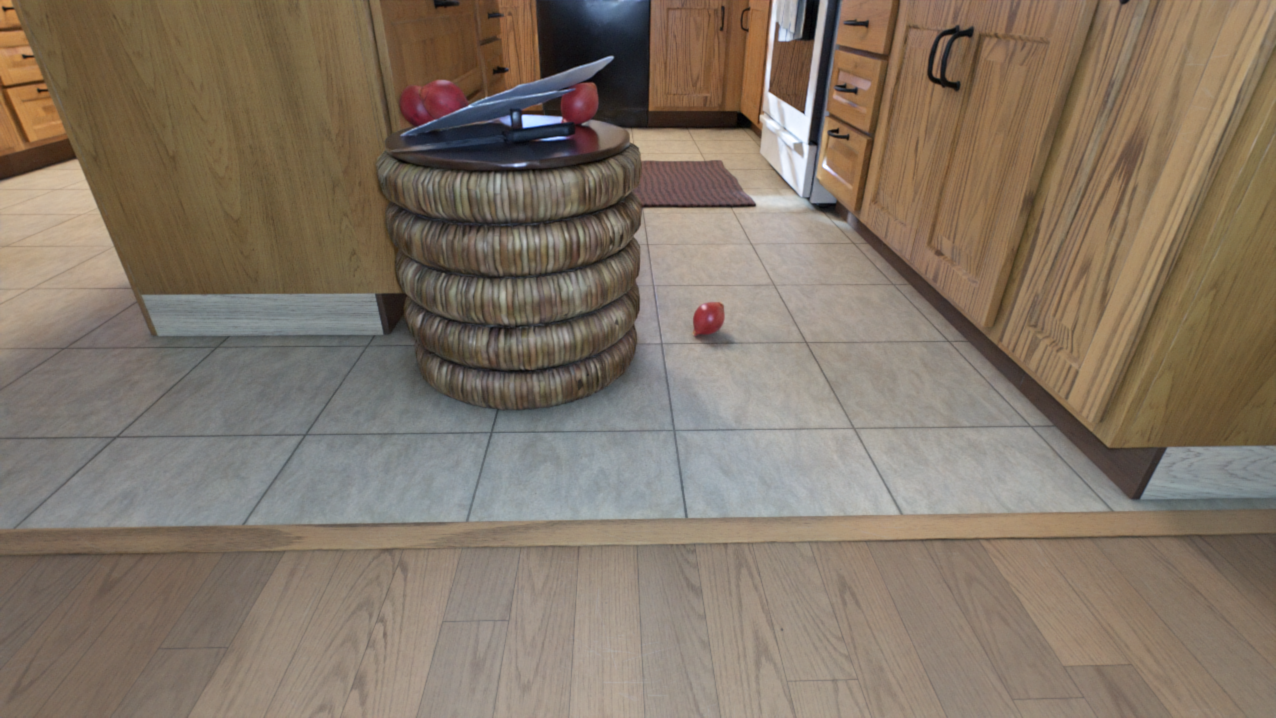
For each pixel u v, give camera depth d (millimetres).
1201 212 793
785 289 1709
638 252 1246
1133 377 899
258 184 1286
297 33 1154
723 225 2180
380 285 1402
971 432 1153
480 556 892
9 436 1123
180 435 1129
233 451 1091
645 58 3511
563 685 726
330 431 1143
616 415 1192
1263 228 779
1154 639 784
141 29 1144
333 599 827
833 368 1348
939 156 1390
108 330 1476
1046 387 1082
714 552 901
